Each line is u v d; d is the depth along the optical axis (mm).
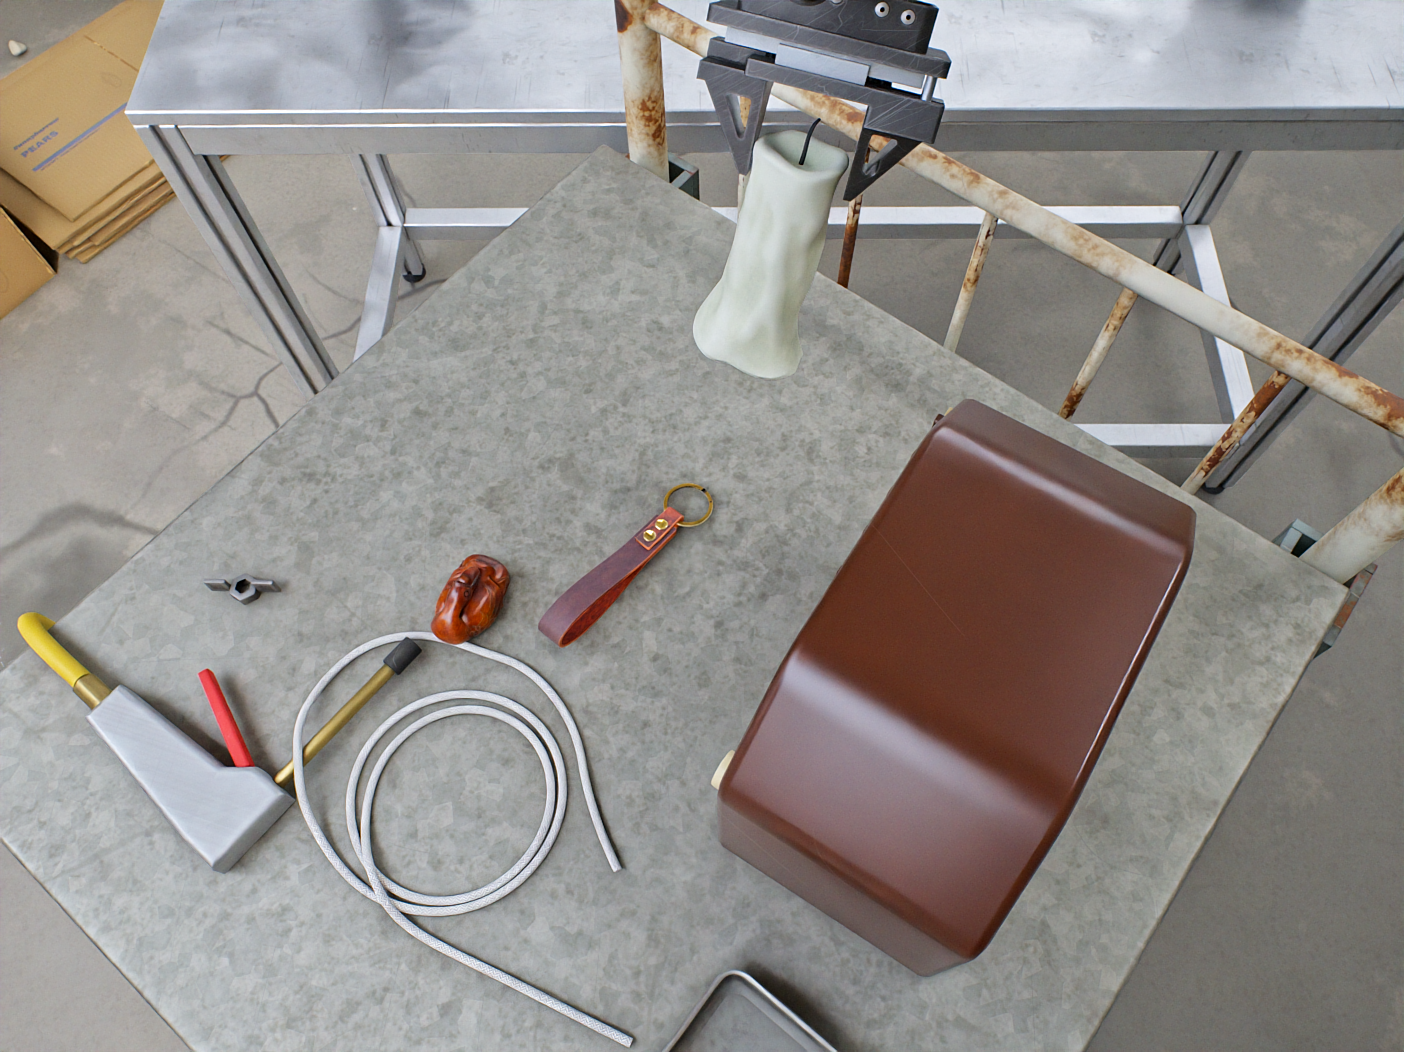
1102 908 571
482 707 622
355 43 996
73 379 1711
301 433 715
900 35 443
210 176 1041
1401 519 623
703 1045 540
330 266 1809
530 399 725
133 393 1697
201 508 690
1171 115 949
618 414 718
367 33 1002
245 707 629
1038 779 435
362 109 957
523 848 590
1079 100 948
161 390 1699
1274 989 1279
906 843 453
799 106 709
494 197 1874
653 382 729
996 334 1723
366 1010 554
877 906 473
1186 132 969
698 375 731
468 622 626
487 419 718
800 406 719
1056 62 970
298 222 1855
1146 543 483
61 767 615
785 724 465
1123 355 1701
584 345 744
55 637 651
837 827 463
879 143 687
